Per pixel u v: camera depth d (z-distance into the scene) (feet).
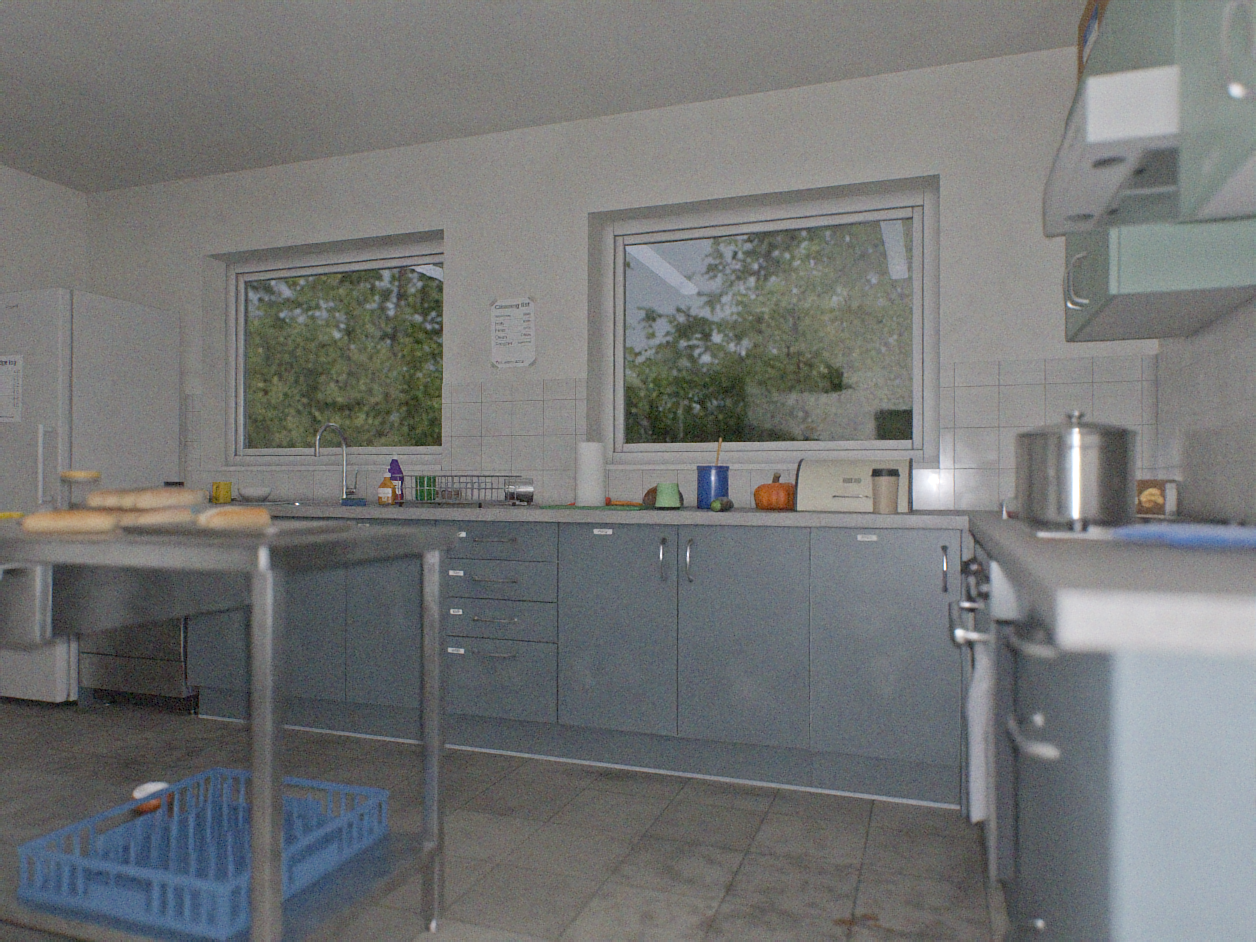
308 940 5.025
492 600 10.359
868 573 8.901
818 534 9.074
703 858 7.611
